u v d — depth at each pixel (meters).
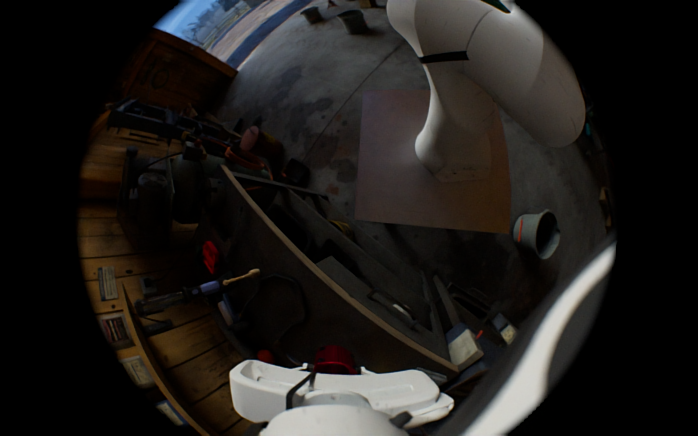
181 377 0.141
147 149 0.740
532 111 0.053
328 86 1.288
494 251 0.873
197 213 0.589
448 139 0.228
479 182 0.339
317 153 1.311
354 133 1.210
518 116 0.073
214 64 1.415
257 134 1.104
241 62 1.965
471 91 0.136
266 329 0.385
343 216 1.065
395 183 0.413
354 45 1.199
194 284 0.529
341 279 0.374
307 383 0.097
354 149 1.211
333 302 0.313
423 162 0.380
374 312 0.324
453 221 0.365
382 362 0.277
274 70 1.563
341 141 1.244
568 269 0.476
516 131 0.755
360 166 0.442
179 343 0.254
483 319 0.756
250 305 0.402
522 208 0.782
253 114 1.620
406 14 0.068
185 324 0.344
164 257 0.471
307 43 1.411
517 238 0.754
